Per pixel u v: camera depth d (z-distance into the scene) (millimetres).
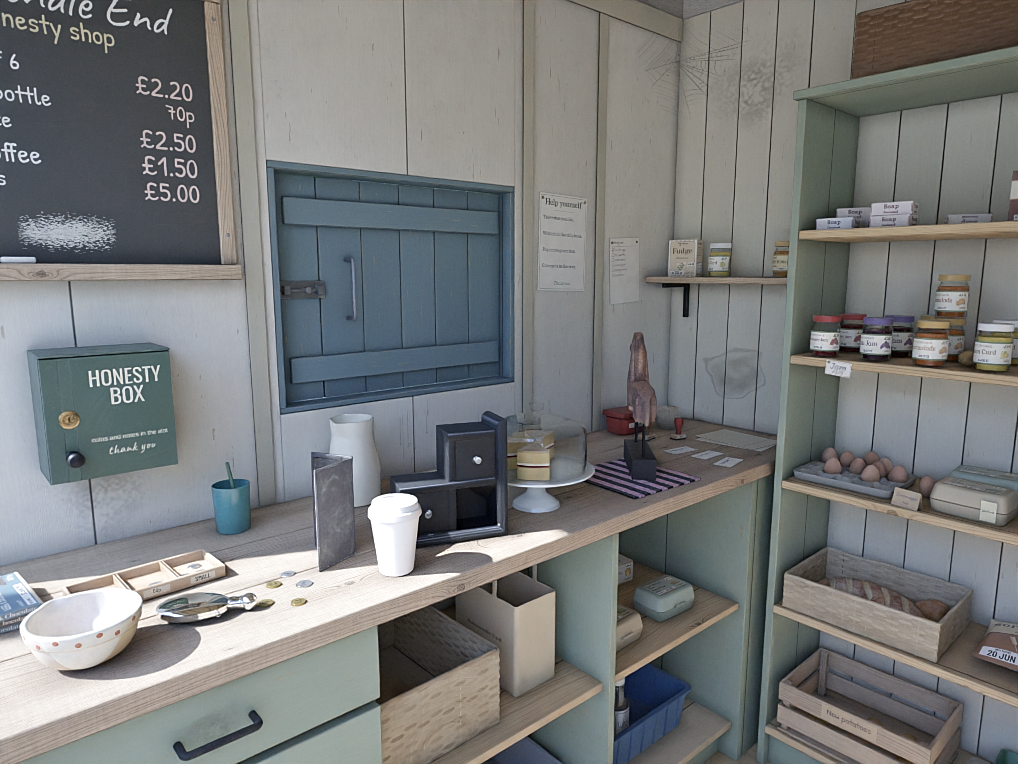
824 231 1695
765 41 2074
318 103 1499
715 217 2265
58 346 1235
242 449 1480
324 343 1626
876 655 2016
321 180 1572
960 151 1725
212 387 1422
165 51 1281
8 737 769
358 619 1056
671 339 2447
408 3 1613
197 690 904
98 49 1211
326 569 1199
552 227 2005
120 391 1196
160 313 1340
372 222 1655
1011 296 1676
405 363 1766
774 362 2162
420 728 1276
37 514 1245
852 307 1962
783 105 2054
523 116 1878
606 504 1535
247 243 1426
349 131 1554
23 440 1217
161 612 1001
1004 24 1412
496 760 1830
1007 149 1651
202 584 1142
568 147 2012
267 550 1281
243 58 1377
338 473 1207
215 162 1358
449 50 1703
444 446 1324
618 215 2194
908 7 1522
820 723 1848
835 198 1857
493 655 1384
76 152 1208
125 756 871
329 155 1530
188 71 1311
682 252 2257
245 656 942
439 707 1303
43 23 1156
